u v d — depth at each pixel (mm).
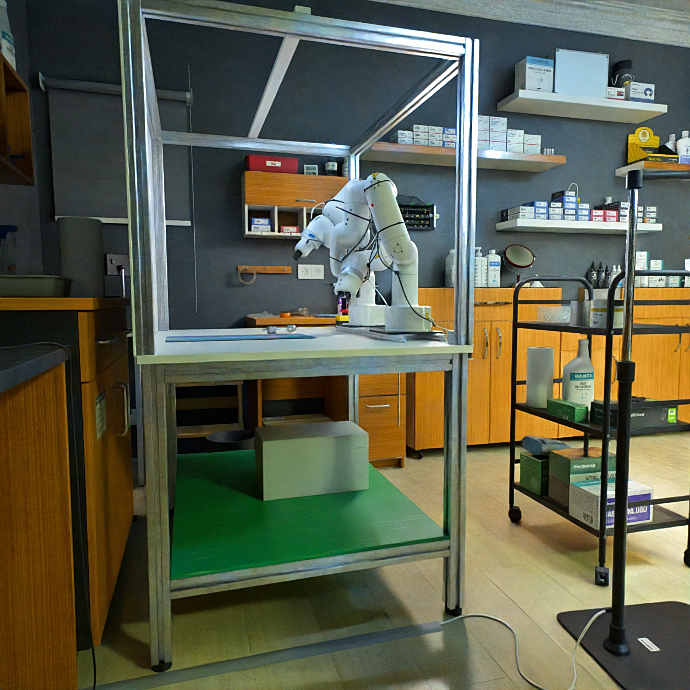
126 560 1883
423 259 3343
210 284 3002
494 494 2492
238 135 2979
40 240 2743
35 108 2704
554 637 1452
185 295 2970
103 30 2759
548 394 2055
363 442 1867
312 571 1413
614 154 3664
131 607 1599
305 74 3053
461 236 1447
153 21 2819
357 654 1382
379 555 1464
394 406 2824
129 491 1939
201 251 2974
